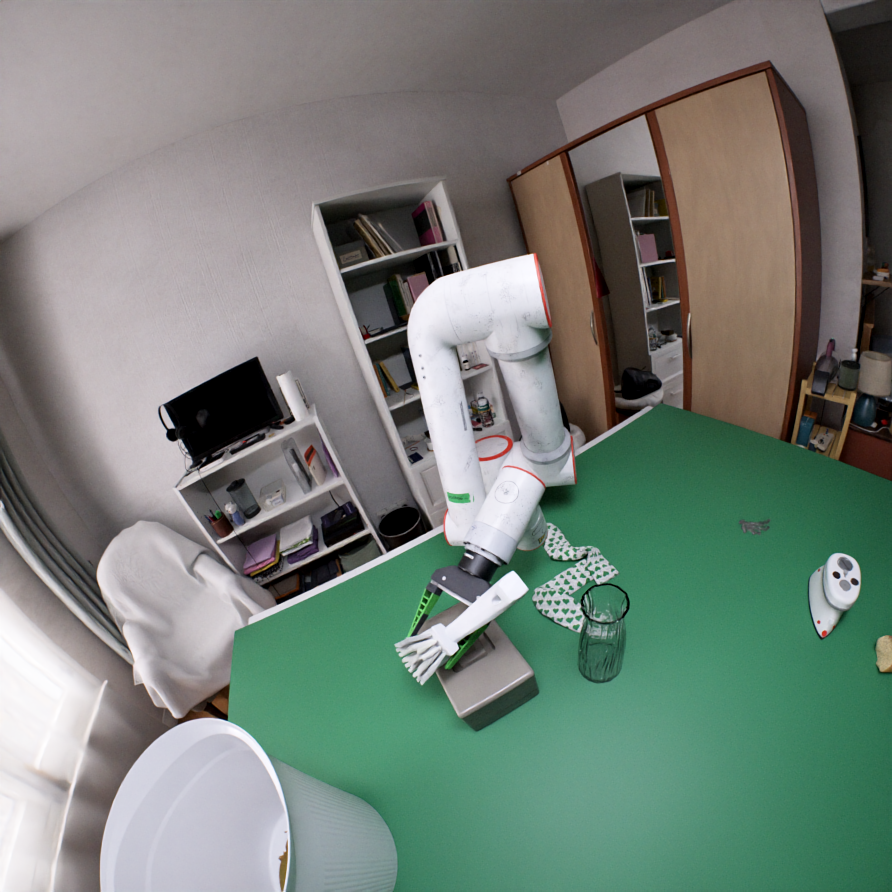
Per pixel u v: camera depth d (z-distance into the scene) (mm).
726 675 363
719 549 577
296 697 531
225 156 984
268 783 298
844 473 559
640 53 919
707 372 1157
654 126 780
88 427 1048
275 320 1391
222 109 808
